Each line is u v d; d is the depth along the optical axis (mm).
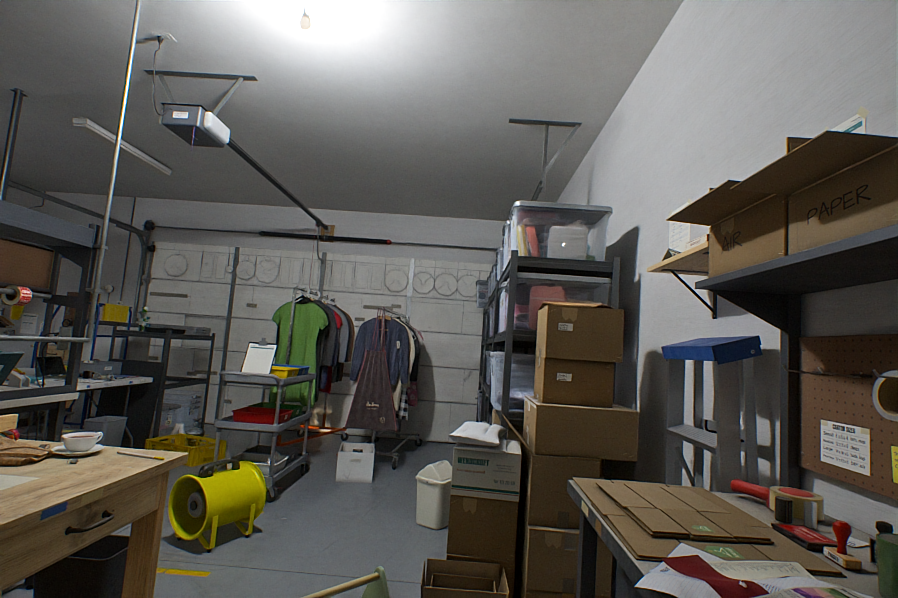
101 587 1763
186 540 2827
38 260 4175
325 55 3037
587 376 2242
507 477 2179
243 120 4055
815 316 1321
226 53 3095
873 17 1194
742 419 1627
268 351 3763
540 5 2464
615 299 2645
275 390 4740
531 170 4693
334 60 3085
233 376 3618
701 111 2088
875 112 1168
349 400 6340
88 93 3775
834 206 906
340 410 6330
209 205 6709
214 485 2765
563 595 2016
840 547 900
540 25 2614
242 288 6527
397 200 5998
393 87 3358
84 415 4757
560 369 2247
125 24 2870
